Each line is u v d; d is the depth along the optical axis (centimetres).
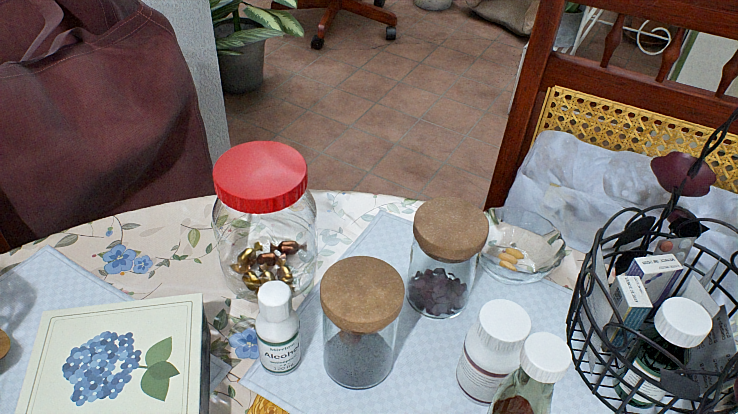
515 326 51.1
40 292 64.6
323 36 259.0
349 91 239.8
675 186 59.9
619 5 70.4
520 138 85.3
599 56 272.2
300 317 63.6
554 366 38.8
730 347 57.5
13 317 62.0
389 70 253.9
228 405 56.0
